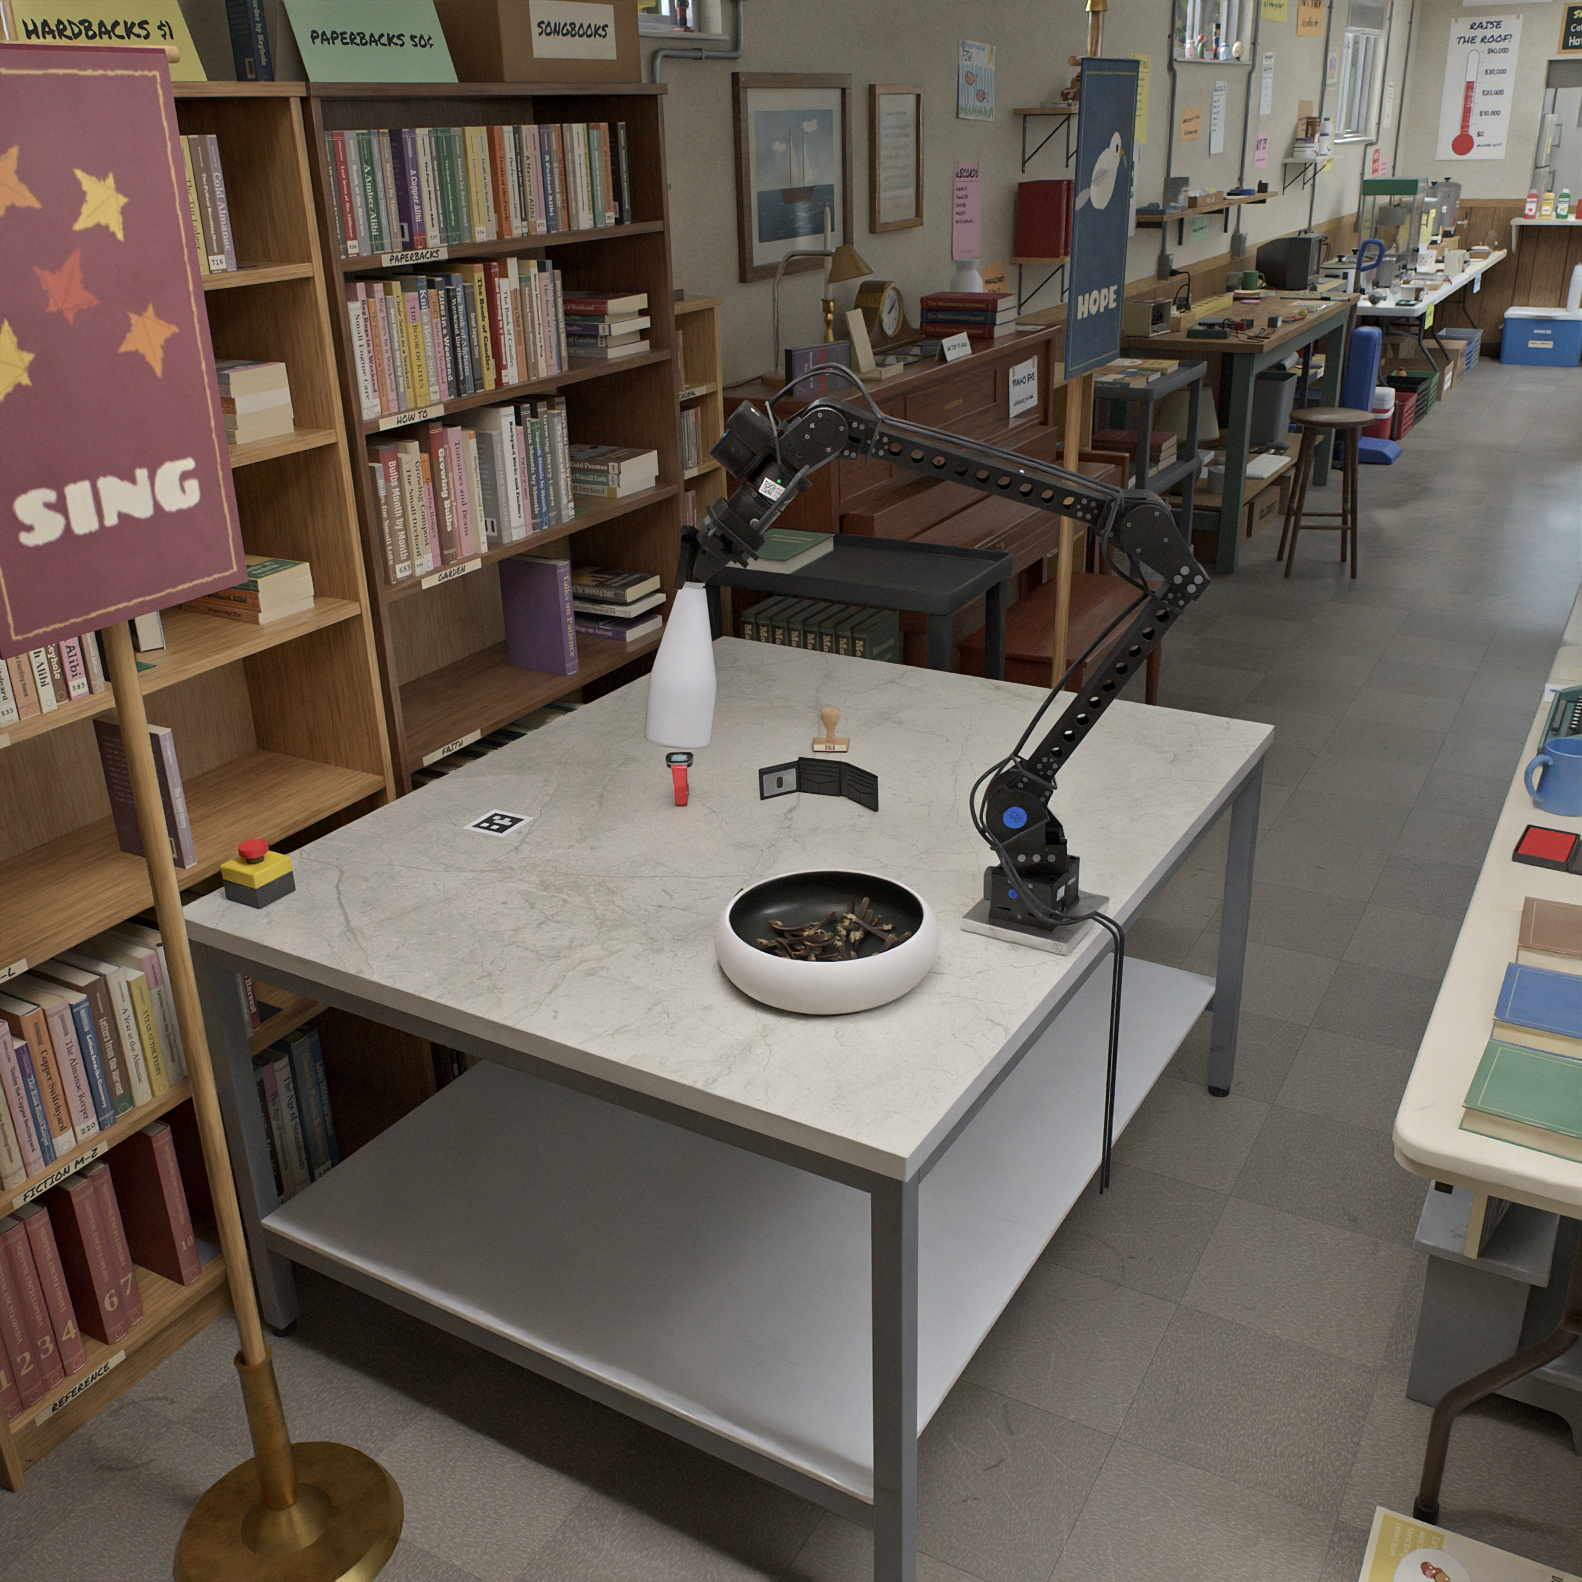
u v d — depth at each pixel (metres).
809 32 3.917
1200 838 2.455
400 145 2.420
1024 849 2.004
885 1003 1.893
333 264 2.308
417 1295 2.206
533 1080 2.681
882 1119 1.683
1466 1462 2.170
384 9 2.425
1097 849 2.280
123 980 2.228
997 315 4.436
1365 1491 2.129
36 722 2.010
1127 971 2.967
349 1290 2.548
